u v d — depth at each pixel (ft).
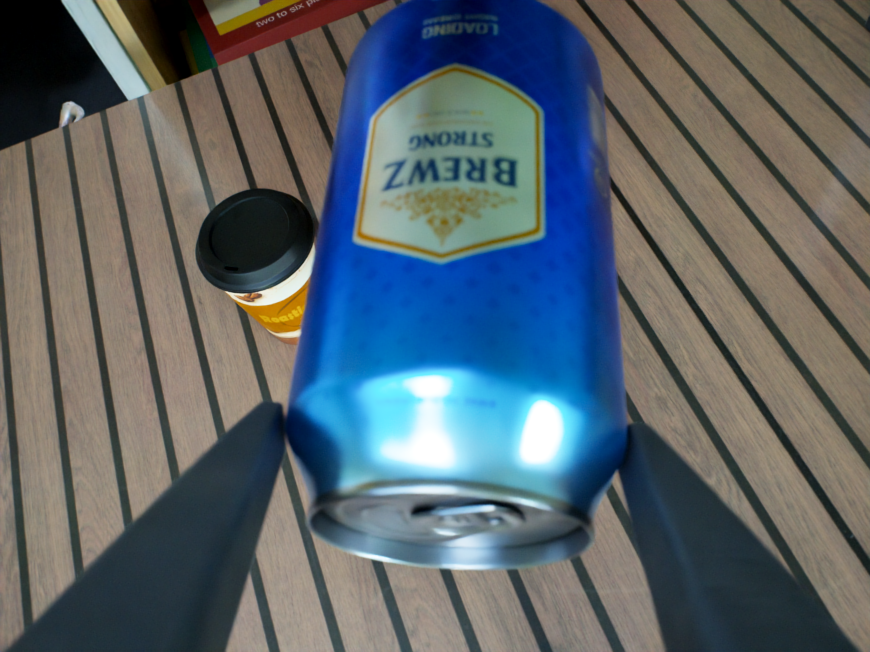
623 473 0.476
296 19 3.265
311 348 0.443
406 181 0.458
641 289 1.878
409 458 0.387
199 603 0.326
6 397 2.004
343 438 0.405
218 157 2.322
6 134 6.054
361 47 0.577
